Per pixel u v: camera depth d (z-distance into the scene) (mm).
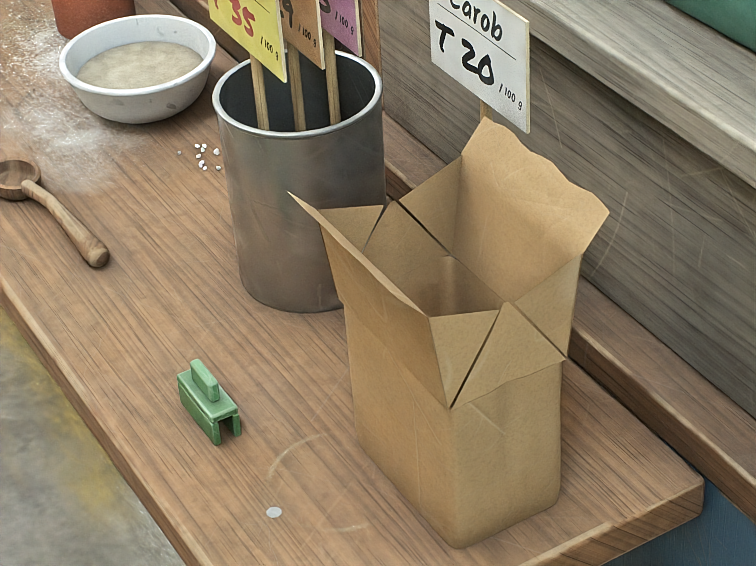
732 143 772
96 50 1172
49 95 1185
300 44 897
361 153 926
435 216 838
